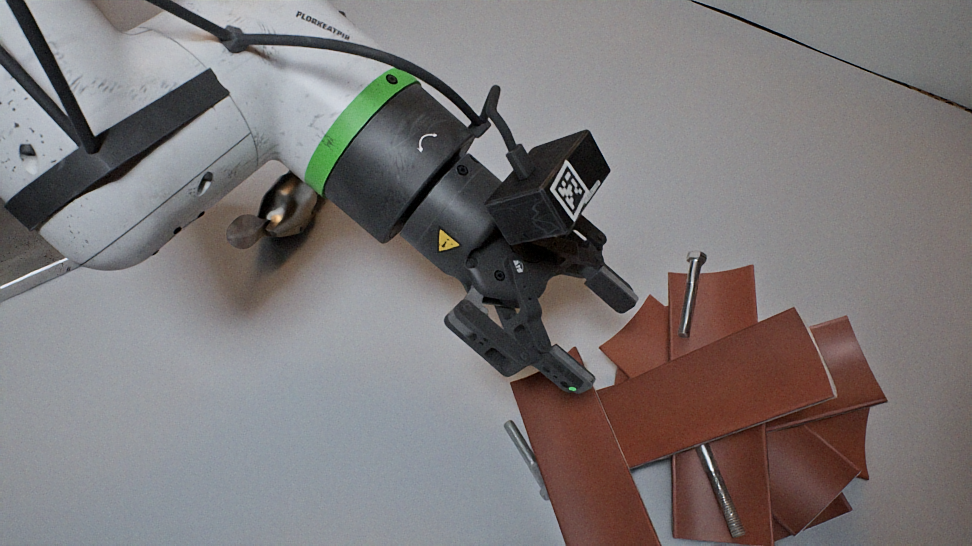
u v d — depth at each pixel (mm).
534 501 483
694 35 1031
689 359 457
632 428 476
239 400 537
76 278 628
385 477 493
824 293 642
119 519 465
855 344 448
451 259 412
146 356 566
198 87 342
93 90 309
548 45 993
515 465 503
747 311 471
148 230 338
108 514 468
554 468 477
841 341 452
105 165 305
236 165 372
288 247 666
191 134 340
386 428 523
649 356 529
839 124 860
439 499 483
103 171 306
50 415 523
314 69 378
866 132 848
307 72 378
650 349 531
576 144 365
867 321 618
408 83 402
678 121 854
